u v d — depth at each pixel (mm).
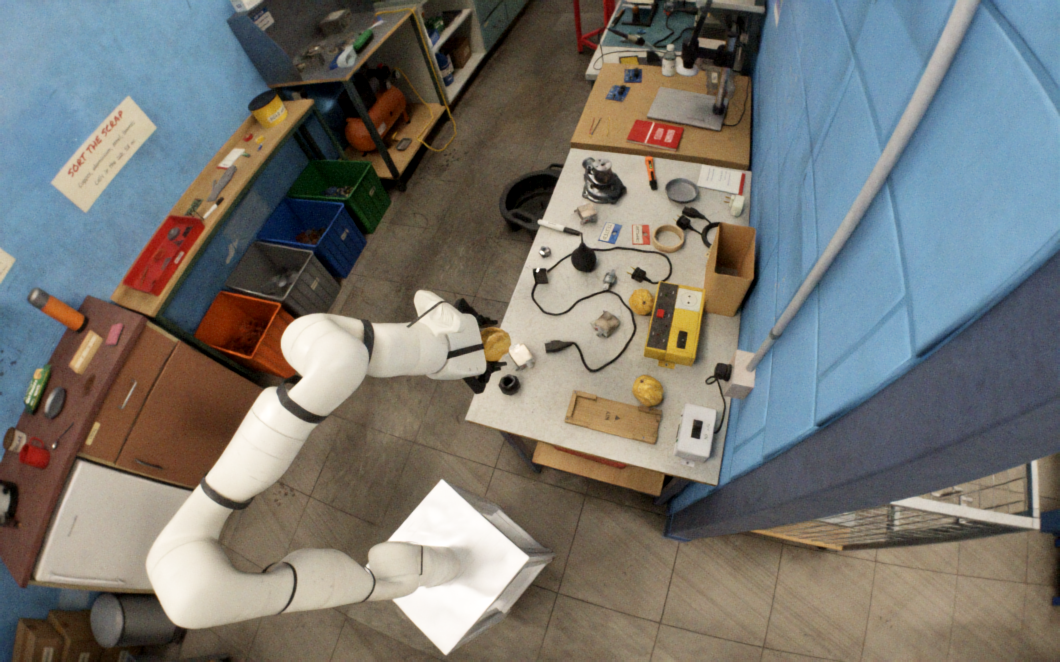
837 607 1373
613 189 1273
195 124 1793
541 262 1227
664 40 1813
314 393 425
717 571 1519
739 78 1494
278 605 480
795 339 605
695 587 1506
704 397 984
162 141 1659
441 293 2294
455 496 1109
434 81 2715
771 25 1185
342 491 1879
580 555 1625
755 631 1396
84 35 1152
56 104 1155
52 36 1032
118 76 1359
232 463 410
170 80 1593
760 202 1072
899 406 312
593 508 1700
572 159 1405
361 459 1936
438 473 1857
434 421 1970
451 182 2684
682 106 1428
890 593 1350
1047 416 169
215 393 1740
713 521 887
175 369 1530
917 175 314
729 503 797
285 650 1579
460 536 1061
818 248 573
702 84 1498
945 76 264
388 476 1882
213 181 1891
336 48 2151
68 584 1130
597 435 983
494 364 723
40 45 1002
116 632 1325
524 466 1819
